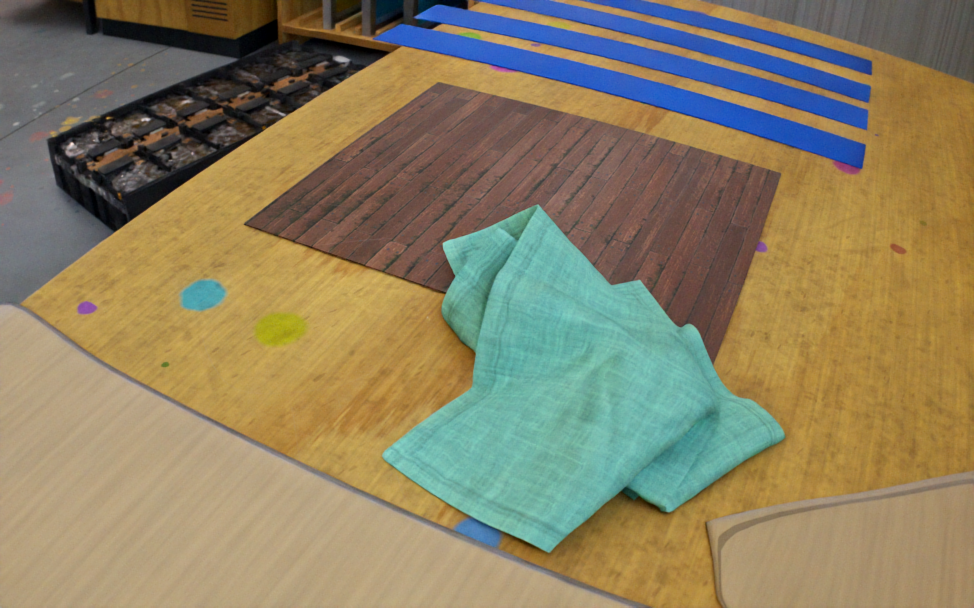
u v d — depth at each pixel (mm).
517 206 485
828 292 439
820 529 302
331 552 288
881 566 288
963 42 1015
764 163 557
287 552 286
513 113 586
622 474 304
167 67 2922
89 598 258
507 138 554
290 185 496
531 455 320
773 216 500
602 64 681
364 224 462
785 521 305
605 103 616
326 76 2487
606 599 280
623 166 532
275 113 2295
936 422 359
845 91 686
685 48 732
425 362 378
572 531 307
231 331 387
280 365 370
